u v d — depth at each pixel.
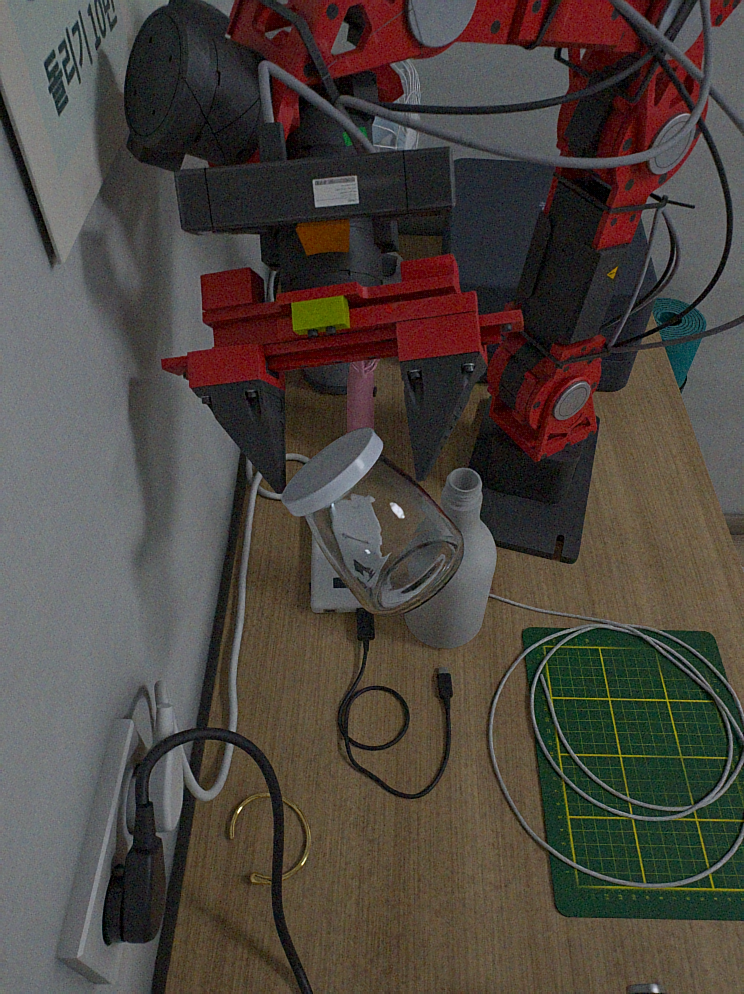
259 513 0.801
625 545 0.783
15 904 0.327
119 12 0.412
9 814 0.320
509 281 0.830
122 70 0.419
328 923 0.559
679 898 0.571
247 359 0.425
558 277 0.631
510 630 0.717
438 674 0.681
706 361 1.334
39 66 0.317
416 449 0.419
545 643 0.706
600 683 0.682
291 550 0.772
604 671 0.689
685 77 0.516
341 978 0.537
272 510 0.804
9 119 0.306
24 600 0.329
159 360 0.527
